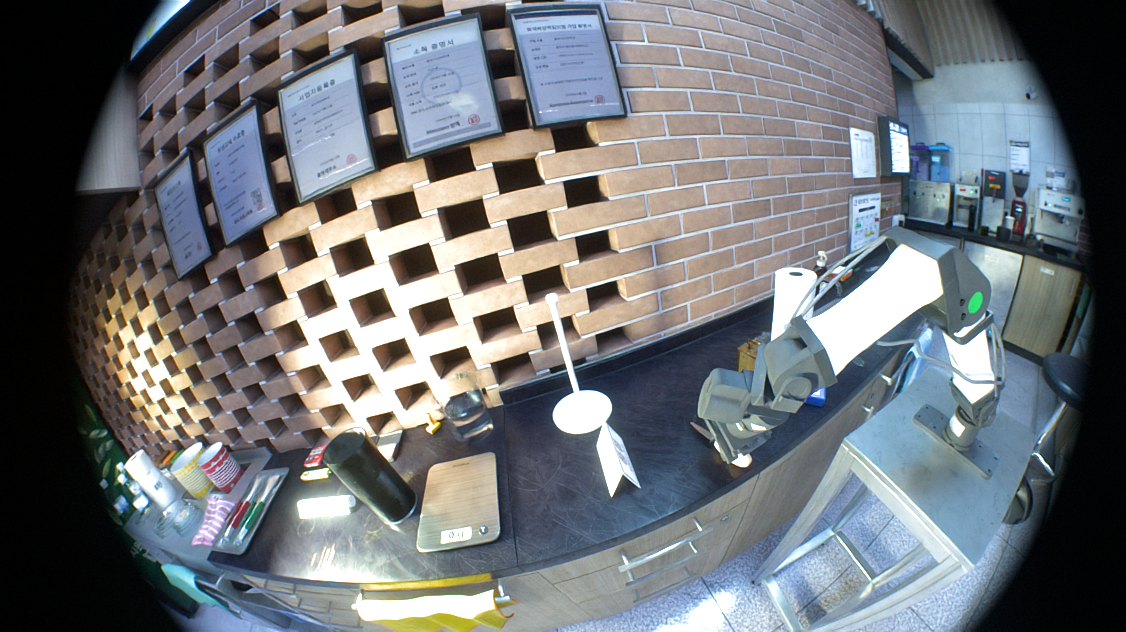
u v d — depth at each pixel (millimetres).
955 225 1187
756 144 713
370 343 607
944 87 907
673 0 511
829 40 647
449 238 640
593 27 494
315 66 351
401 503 422
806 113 726
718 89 630
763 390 288
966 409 186
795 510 756
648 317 796
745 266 836
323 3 315
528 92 517
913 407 322
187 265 356
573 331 812
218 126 293
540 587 440
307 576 258
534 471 522
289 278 497
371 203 519
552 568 395
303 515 385
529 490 478
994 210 788
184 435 454
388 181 515
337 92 398
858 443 329
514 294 671
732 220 774
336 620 378
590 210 656
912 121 1406
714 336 846
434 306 714
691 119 642
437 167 610
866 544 573
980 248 927
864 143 846
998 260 780
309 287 569
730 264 816
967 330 153
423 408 698
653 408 628
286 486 469
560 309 715
